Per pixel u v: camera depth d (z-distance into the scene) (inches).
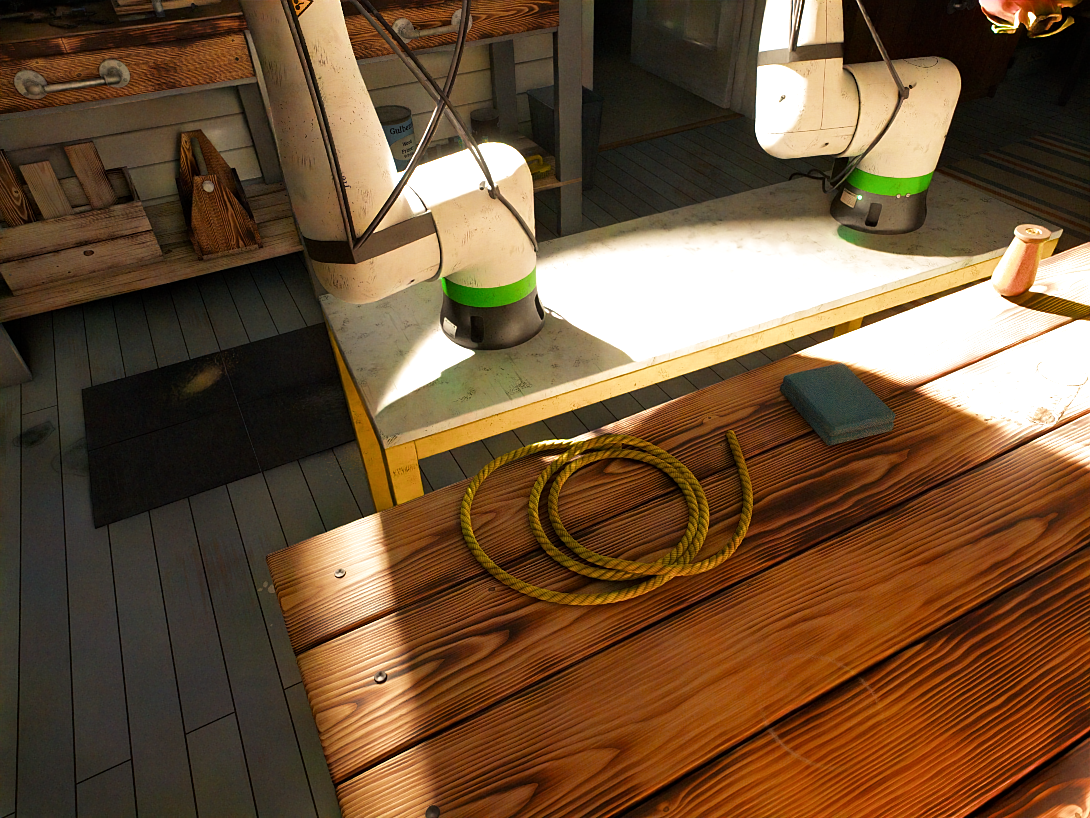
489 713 20.48
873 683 20.86
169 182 104.62
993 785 18.81
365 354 42.09
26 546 69.81
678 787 18.89
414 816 18.56
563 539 24.64
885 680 20.92
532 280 41.58
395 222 34.21
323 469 76.28
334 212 32.67
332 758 19.69
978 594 22.98
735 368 87.07
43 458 78.70
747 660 21.48
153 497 73.70
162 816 51.54
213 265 91.06
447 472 75.45
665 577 23.33
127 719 56.82
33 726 56.71
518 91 120.67
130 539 70.04
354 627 22.74
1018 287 34.21
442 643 22.14
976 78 143.55
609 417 81.14
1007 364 31.42
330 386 86.20
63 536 70.58
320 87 30.54
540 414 40.27
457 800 18.81
